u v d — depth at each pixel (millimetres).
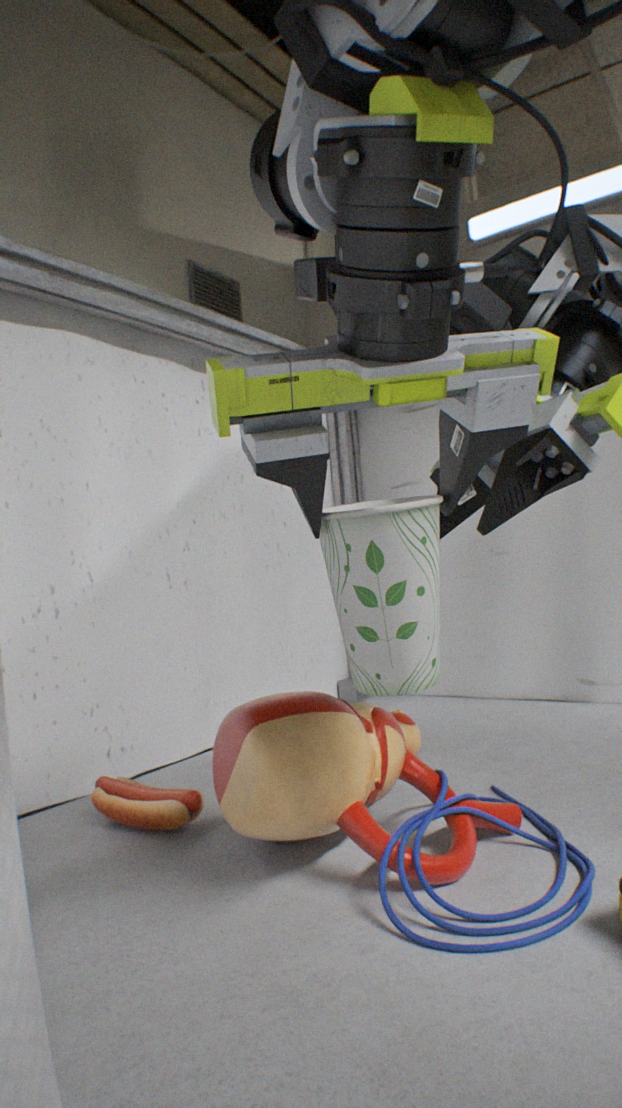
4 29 1478
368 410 1167
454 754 749
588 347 423
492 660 1033
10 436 680
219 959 370
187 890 464
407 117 243
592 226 419
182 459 877
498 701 1005
